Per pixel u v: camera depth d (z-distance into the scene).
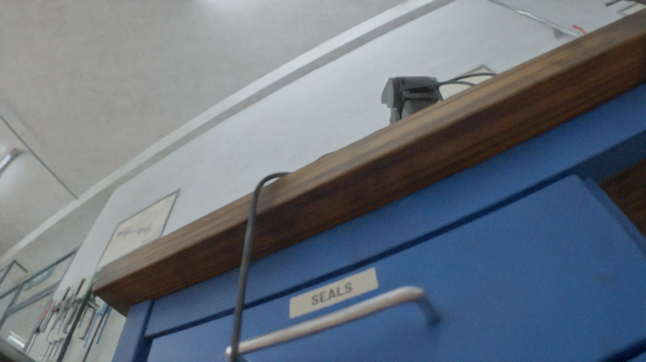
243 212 0.321
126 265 0.369
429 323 0.205
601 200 0.210
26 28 2.477
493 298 0.195
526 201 0.229
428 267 0.236
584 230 0.189
